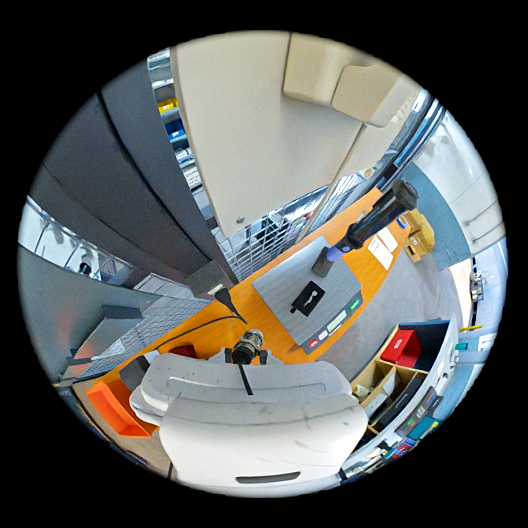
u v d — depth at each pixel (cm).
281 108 7.2
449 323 46.3
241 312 44.2
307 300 39.0
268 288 41.1
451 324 41.1
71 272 5.9
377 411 55.0
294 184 20.5
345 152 19.0
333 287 42.1
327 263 39.9
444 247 133.1
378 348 118.2
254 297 46.0
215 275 25.6
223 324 42.7
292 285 41.7
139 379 22.7
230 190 14.0
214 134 7.3
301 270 43.3
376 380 94.9
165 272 20.8
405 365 86.0
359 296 43.9
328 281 42.7
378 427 30.3
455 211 80.8
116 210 7.1
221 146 8.6
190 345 38.5
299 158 15.2
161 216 11.2
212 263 26.2
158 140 6.0
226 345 40.6
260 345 20.7
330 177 25.5
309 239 53.7
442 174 71.7
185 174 139.5
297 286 41.7
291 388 9.9
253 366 12.9
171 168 8.9
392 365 76.8
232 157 10.3
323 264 40.5
